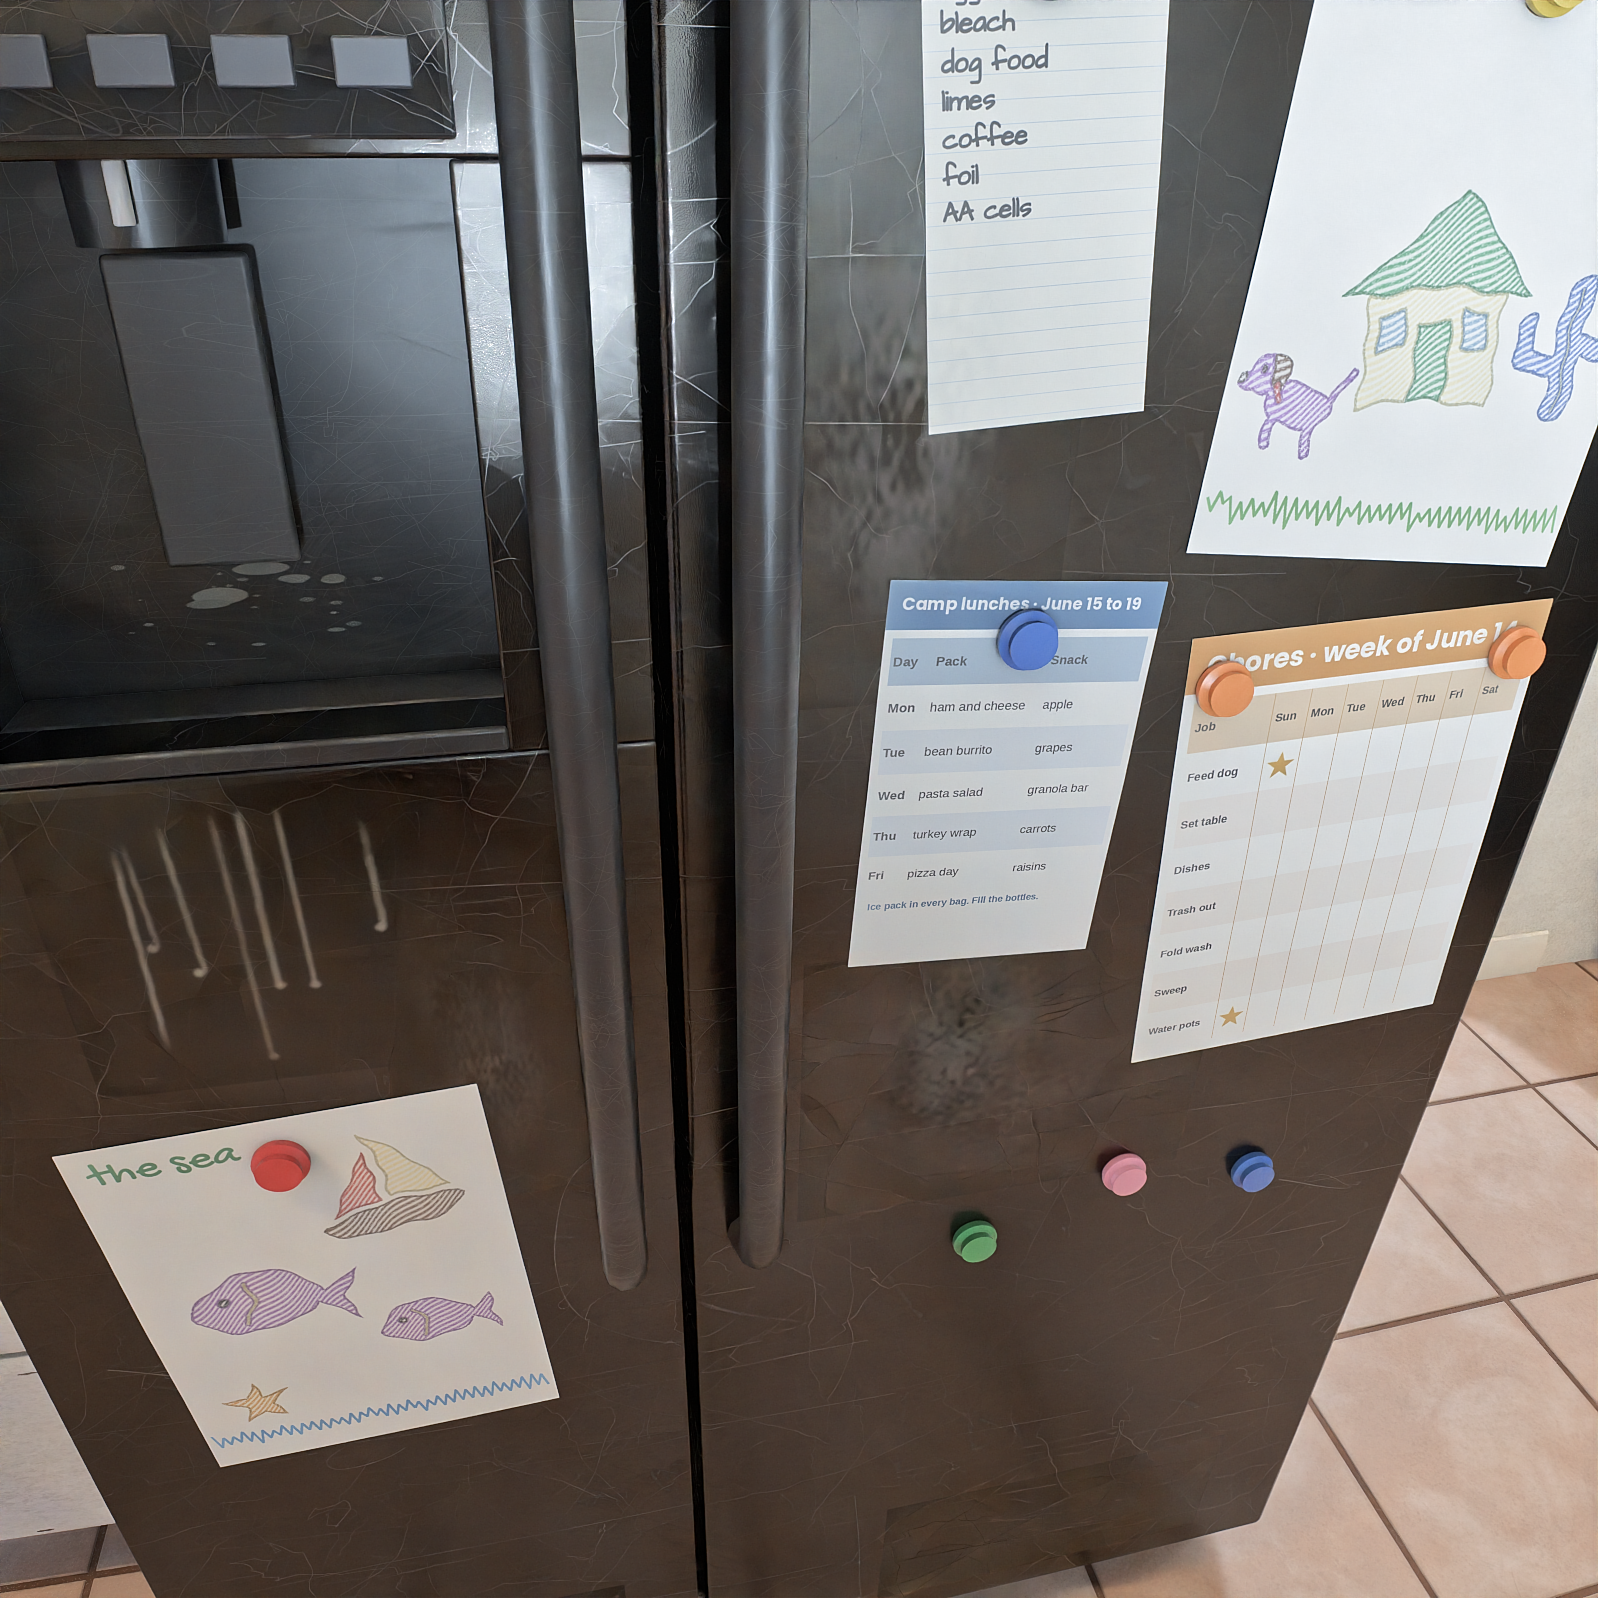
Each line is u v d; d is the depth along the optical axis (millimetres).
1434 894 703
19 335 495
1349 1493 1187
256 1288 651
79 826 500
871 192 447
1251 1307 880
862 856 597
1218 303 498
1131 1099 733
